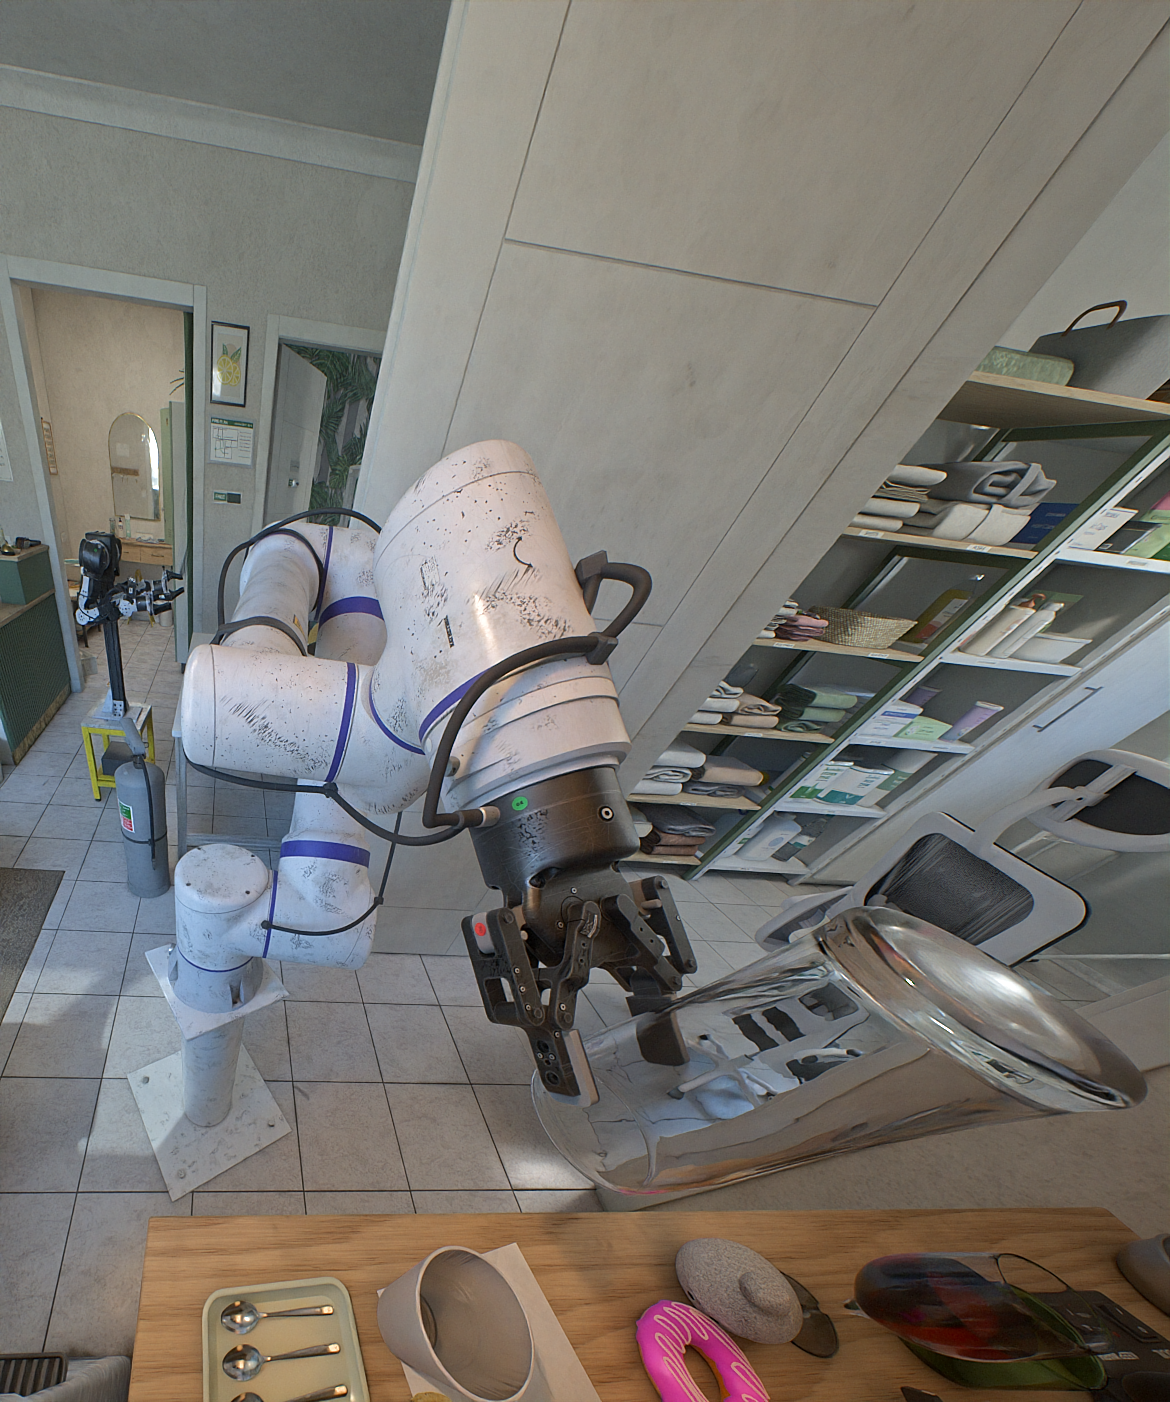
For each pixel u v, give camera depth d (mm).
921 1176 740
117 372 4284
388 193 2166
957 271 701
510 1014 215
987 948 1033
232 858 724
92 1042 1532
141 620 5758
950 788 2150
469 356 753
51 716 3369
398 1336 373
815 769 2082
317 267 2313
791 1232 520
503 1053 1649
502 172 632
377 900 686
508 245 675
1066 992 2185
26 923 1885
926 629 1814
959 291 715
